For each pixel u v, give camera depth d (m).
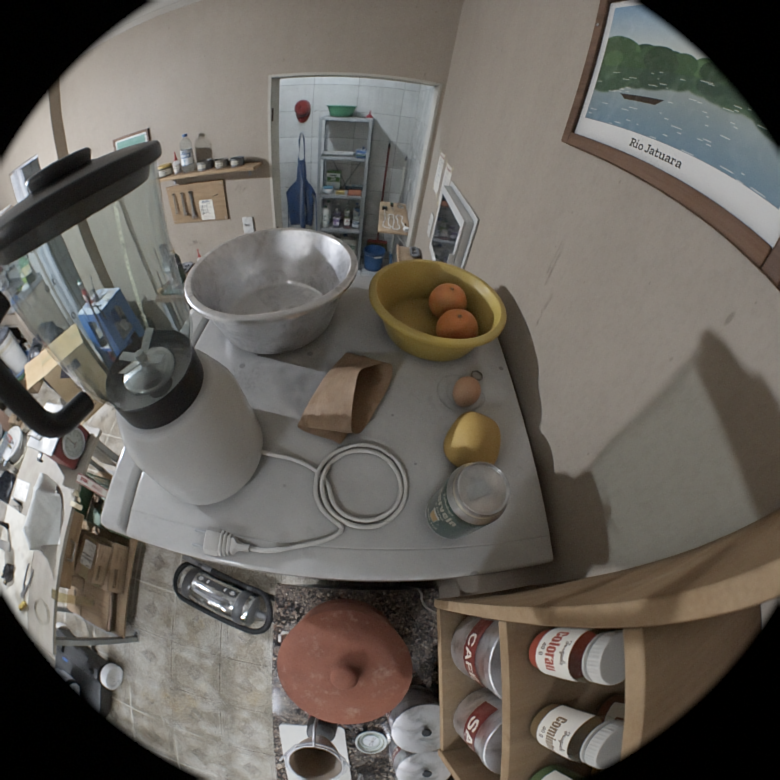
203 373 0.268
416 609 0.779
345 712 0.293
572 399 0.375
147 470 0.234
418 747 0.359
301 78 1.937
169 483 0.253
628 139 0.215
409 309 0.603
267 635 1.200
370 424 0.431
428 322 0.584
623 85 0.185
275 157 1.451
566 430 0.381
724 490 0.135
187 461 0.243
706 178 0.133
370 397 0.444
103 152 1.046
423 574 0.308
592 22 0.172
